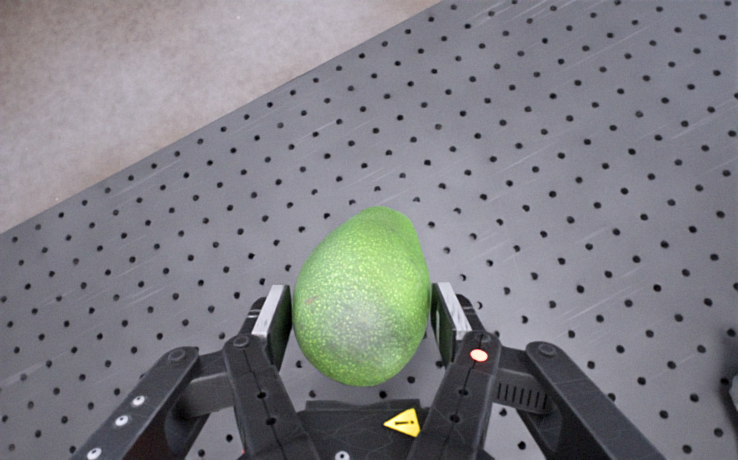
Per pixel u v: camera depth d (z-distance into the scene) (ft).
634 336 0.922
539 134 1.058
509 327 0.958
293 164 1.120
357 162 1.099
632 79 1.063
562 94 1.076
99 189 1.174
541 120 1.066
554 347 0.384
